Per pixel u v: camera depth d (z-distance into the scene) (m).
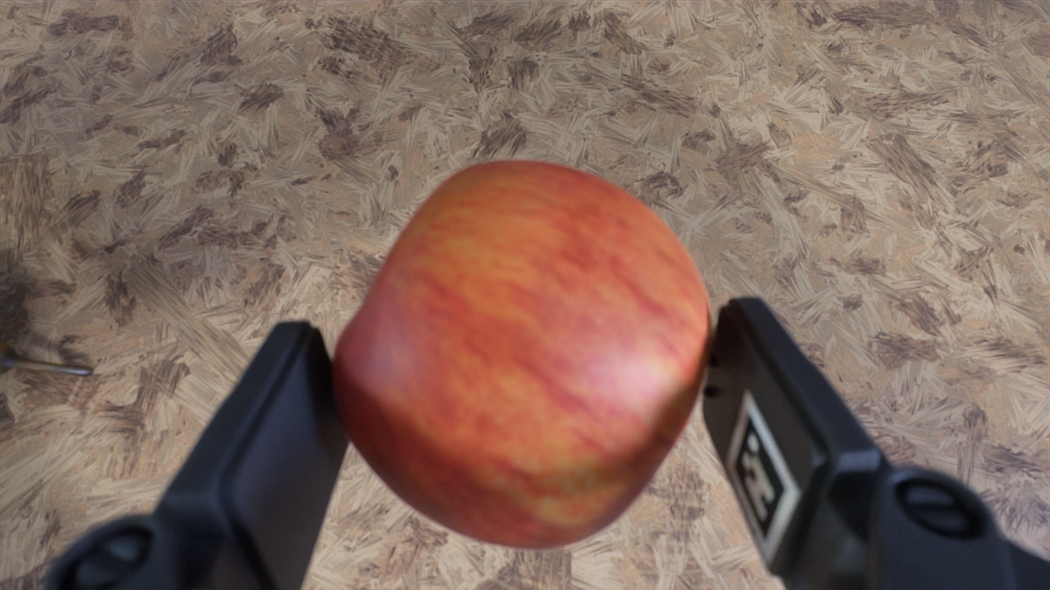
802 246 0.314
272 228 0.308
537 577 0.236
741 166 0.338
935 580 0.056
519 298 0.078
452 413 0.078
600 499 0.086
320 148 0.334
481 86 0.361
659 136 0.347
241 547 0.073
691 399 0.089
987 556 0.058
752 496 0.090
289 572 0.082
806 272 0.306
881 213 0.326
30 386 0.265
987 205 0.331
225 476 0.069
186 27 0.376
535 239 0.082
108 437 0.255
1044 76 0.382
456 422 0.078
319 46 0.372
